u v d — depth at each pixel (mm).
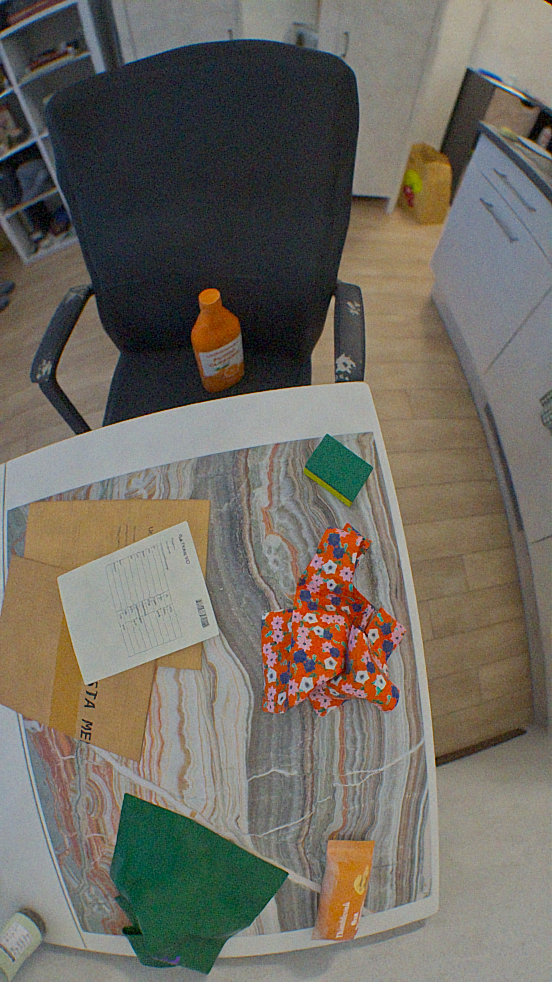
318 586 474
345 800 479
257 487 514
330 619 467
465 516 1271
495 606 1244
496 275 852
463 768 1063
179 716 488
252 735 487
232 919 442
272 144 345
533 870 495
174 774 481
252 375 795
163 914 401
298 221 479
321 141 329
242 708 490
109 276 568
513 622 1239
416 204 1322
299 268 551
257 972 447
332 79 213
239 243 525
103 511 503
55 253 1404
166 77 213
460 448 1294
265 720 488
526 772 880
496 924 411
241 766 483
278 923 461
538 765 888
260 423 524
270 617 484
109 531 502
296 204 454
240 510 511
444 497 1277
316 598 490
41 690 486
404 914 462
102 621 488
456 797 898
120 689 486
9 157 756
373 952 449
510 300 841
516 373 948
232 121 305
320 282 575
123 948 453
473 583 1251
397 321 1345
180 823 472
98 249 511
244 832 475
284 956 480
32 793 476
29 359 1334
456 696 1218
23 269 1400
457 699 1217
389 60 485
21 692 485
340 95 240
